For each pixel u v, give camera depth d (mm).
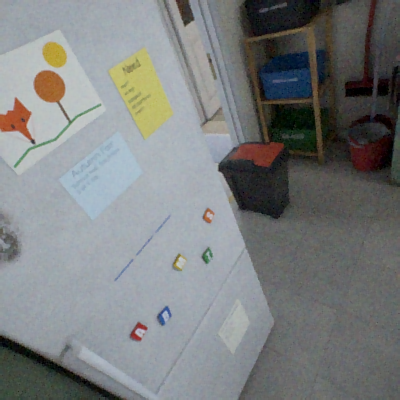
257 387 1292
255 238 1925
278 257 1757
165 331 764
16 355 567
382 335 1277
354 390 1179
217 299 952
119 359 651
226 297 996
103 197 542
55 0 423
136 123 570
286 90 2011
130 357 678
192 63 3135
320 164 2237
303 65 2100
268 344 1413
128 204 592
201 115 3458
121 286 618
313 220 1872
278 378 1290
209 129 3364
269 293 1607
